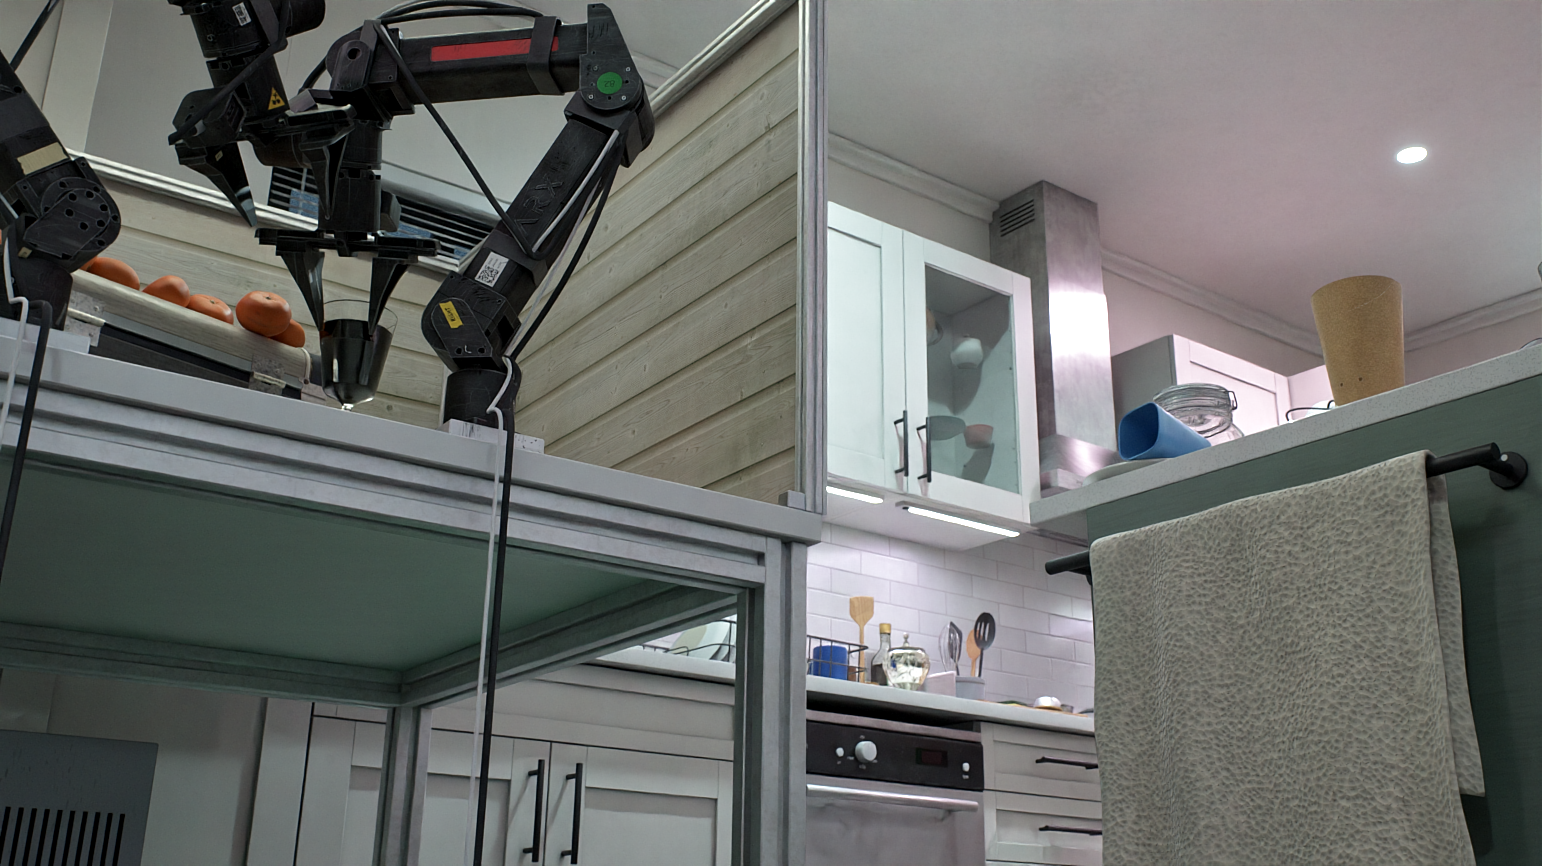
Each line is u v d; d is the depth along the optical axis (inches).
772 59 66.90
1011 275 159.85
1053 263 171.24
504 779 98.45
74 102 92.24
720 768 108.88
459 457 48.19
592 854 101.16
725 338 65.16
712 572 53.22
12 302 41.63
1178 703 57.57
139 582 63.33
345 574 61.56
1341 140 165.48
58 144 44.62
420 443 47.52
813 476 56.89
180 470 43.29
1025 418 154.98
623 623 62.59
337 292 88.26
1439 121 161.56
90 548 58.16
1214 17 144.45
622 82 53.65
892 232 150.23
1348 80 154.36
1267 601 55.90
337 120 51.82
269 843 88.25
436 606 66.89
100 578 62.75
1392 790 50.30
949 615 158.43
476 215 137.85
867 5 143.32
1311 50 149.42
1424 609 50.91
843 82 155.82
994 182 175.22
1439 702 49.61
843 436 139.10
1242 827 54.86
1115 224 184.71
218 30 49.96
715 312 66.37
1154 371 176.04
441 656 77.81
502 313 51.81
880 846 115.30
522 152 141.27
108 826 50.13
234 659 76.78
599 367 74.91
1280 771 54.03
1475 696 51.76
